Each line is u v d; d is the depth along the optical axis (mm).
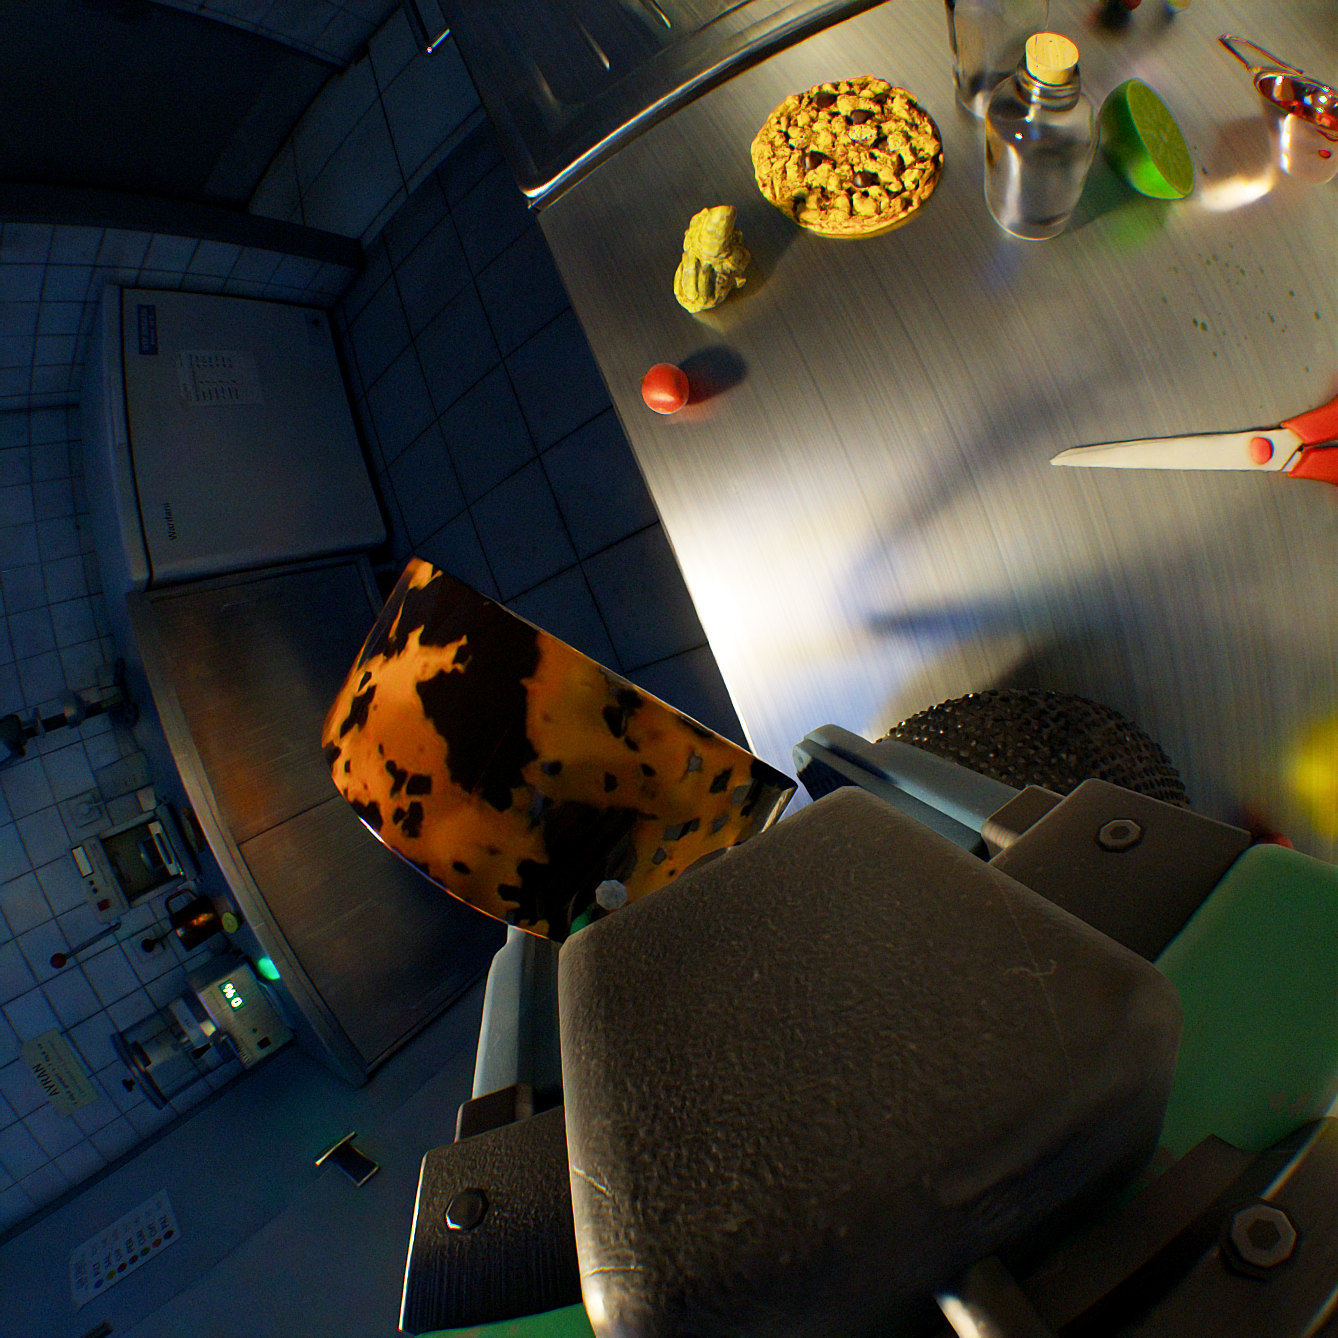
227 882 987
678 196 229
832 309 217
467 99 1153
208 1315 304
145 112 968
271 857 1113
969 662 231
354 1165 682
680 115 213
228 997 1048
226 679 1157
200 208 949
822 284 215
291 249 1234
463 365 1394
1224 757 182
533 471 1374
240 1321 312
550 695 76
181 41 786
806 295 219
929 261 192
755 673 280
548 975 73
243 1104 1001
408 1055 1161
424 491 1575
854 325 215
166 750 988
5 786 864
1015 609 216
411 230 1364
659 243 240
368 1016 1162
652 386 239
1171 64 103
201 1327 276
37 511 1058
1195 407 158
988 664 227
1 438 931
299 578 1403
